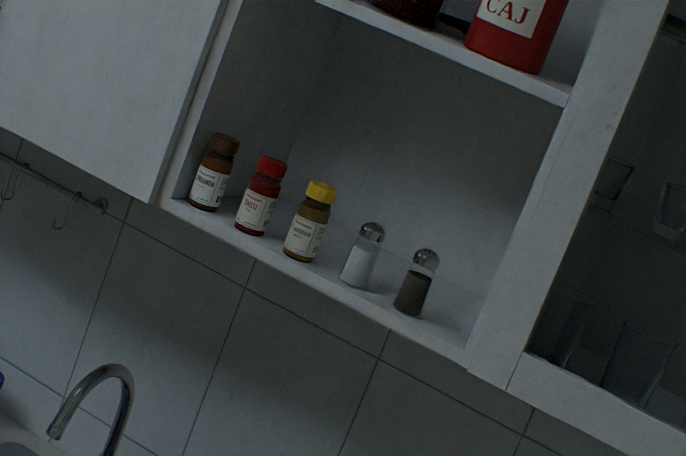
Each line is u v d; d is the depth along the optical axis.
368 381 2.189
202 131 1.962
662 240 1.963
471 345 1.783
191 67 1.919
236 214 2.019
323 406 2.225
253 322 2.273
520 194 2.052
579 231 1.870
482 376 1.757
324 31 2.135
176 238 2.329
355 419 2.202
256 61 2.004
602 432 1.693
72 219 2.420
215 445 2.316
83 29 1.995
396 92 2.129
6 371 2.502
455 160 2.094
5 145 2.477
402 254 2.138
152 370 2.363
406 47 2.118
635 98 1.829
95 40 1.986
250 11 1.931
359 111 2.158
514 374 1.739
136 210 2.361
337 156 2.178
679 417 1.859
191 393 2.331
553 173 1.704
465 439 2.123
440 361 2.135
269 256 1.903
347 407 2.207
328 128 2.182
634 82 1.654
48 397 2.463
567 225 1.700
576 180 1.692
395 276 2.017
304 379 2.238
